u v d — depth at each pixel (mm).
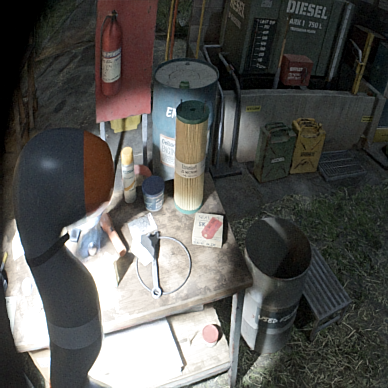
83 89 3073
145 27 1711
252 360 1861
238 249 1282
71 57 3552
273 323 1756
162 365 1293
